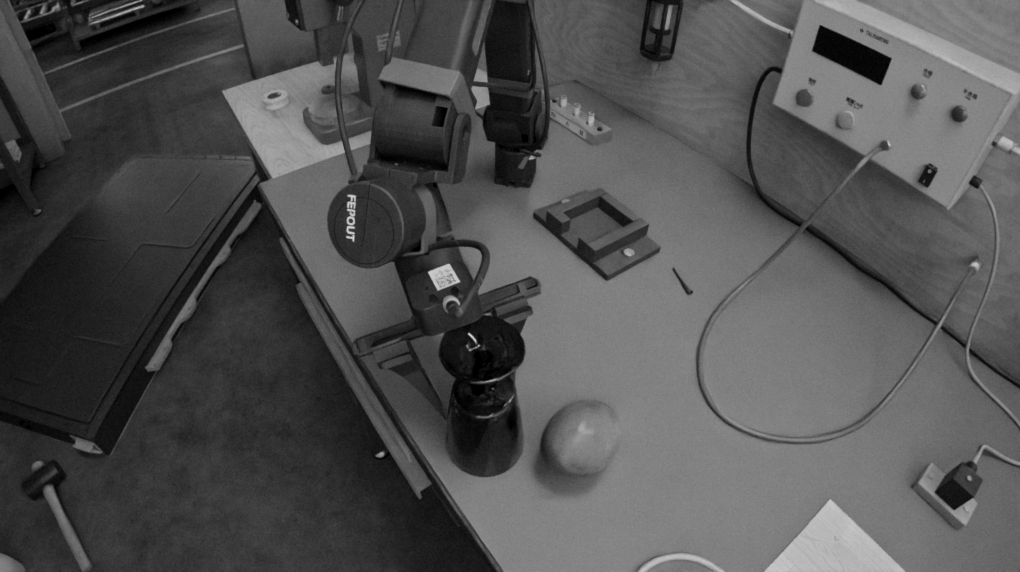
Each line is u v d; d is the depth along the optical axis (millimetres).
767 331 607
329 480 1339
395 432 559
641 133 918
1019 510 428
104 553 1140
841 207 708
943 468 469
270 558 1183
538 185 803
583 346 592
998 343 563
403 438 538
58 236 1868
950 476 426
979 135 445
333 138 1085
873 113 540
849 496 458
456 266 403
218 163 2191
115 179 2131
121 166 2215
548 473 487
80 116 2843
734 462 491
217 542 1199
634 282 662
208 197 2017
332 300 637
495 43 605
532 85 637
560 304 636
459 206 765
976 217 541
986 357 570
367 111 1126
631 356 583
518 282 482
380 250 380
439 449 504
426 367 571
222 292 1804
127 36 3868
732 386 554
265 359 1607
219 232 1874
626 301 640
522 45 598
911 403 529
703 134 872
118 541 1168
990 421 504
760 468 486
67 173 2383
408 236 383
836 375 560
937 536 419
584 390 552
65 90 3163
